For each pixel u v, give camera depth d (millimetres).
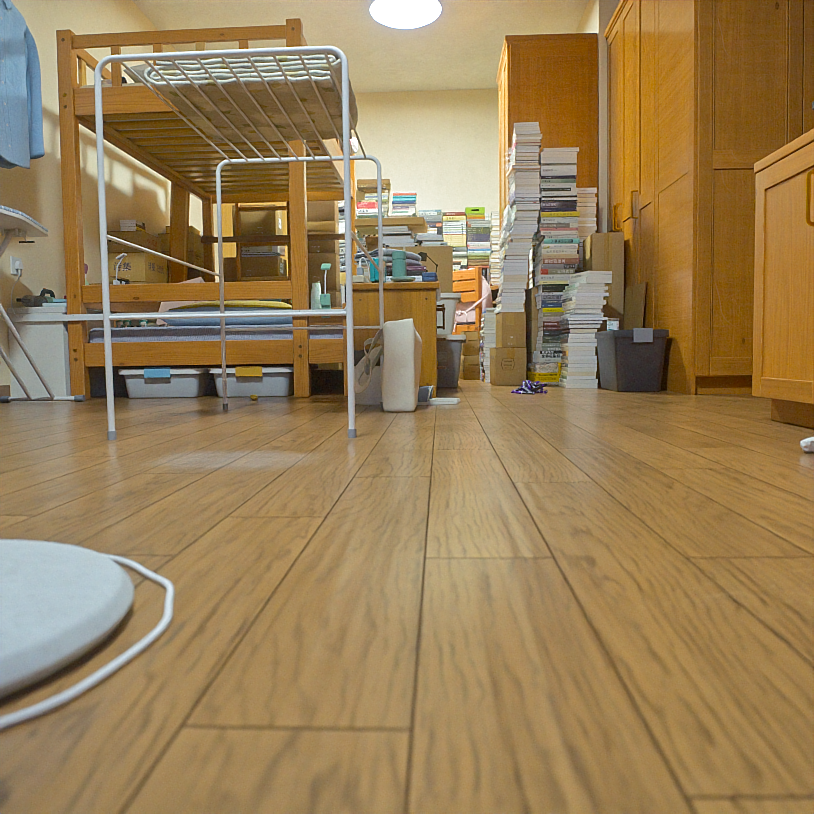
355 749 370
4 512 950
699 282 3121
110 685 445
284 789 336
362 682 446
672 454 1392
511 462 1324
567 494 1022
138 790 337
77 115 3364
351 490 1076
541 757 360
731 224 3103
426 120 6711
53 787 338
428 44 5675
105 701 424
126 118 3596
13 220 2898
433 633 523
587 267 4422
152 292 3409
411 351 2451
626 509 920
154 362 3435
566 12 5150
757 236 1981
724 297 3129
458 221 6618
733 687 430
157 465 1346
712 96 3058
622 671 455
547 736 380
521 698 422
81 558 621
